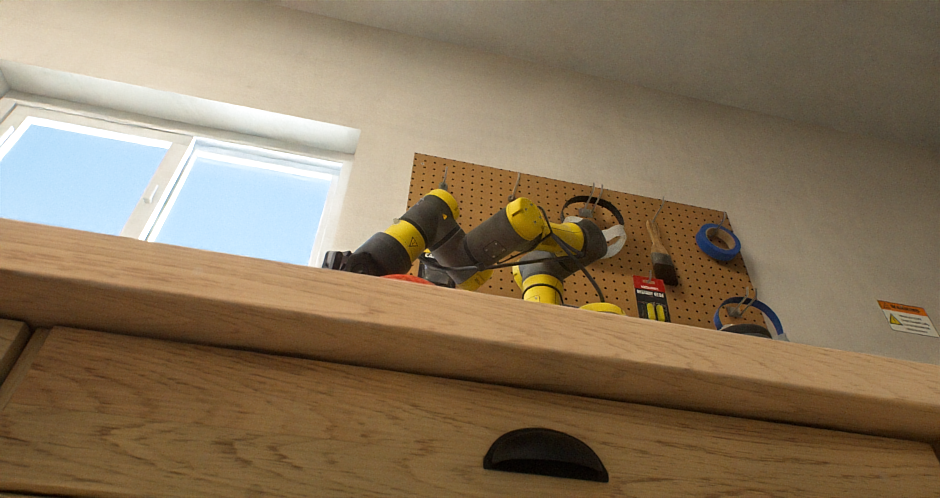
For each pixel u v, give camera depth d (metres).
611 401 0.526
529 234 0.856
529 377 0.509
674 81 2.075
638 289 1.327
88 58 1.537
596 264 1.438
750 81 2.068
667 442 0.512
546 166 1.678
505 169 1.629
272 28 1.810
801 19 1.897
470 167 1.564
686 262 1.515
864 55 1.985
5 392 0.431
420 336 0.465
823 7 1.866
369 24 1.942
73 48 1.549
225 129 1.610
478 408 0.493
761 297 1.530
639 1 1.865
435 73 1.852
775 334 1.456
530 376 0.507
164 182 1.454
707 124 2.024
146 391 0.440
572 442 0.468
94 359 0.447
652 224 1.546
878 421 0.555
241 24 1.787
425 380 0.498
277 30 1.809
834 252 1.722
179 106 1.558
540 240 0.893
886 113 2.154
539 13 1.901
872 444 0.561
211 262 0.459
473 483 0.451
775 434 0.543
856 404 0.532
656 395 0.527
